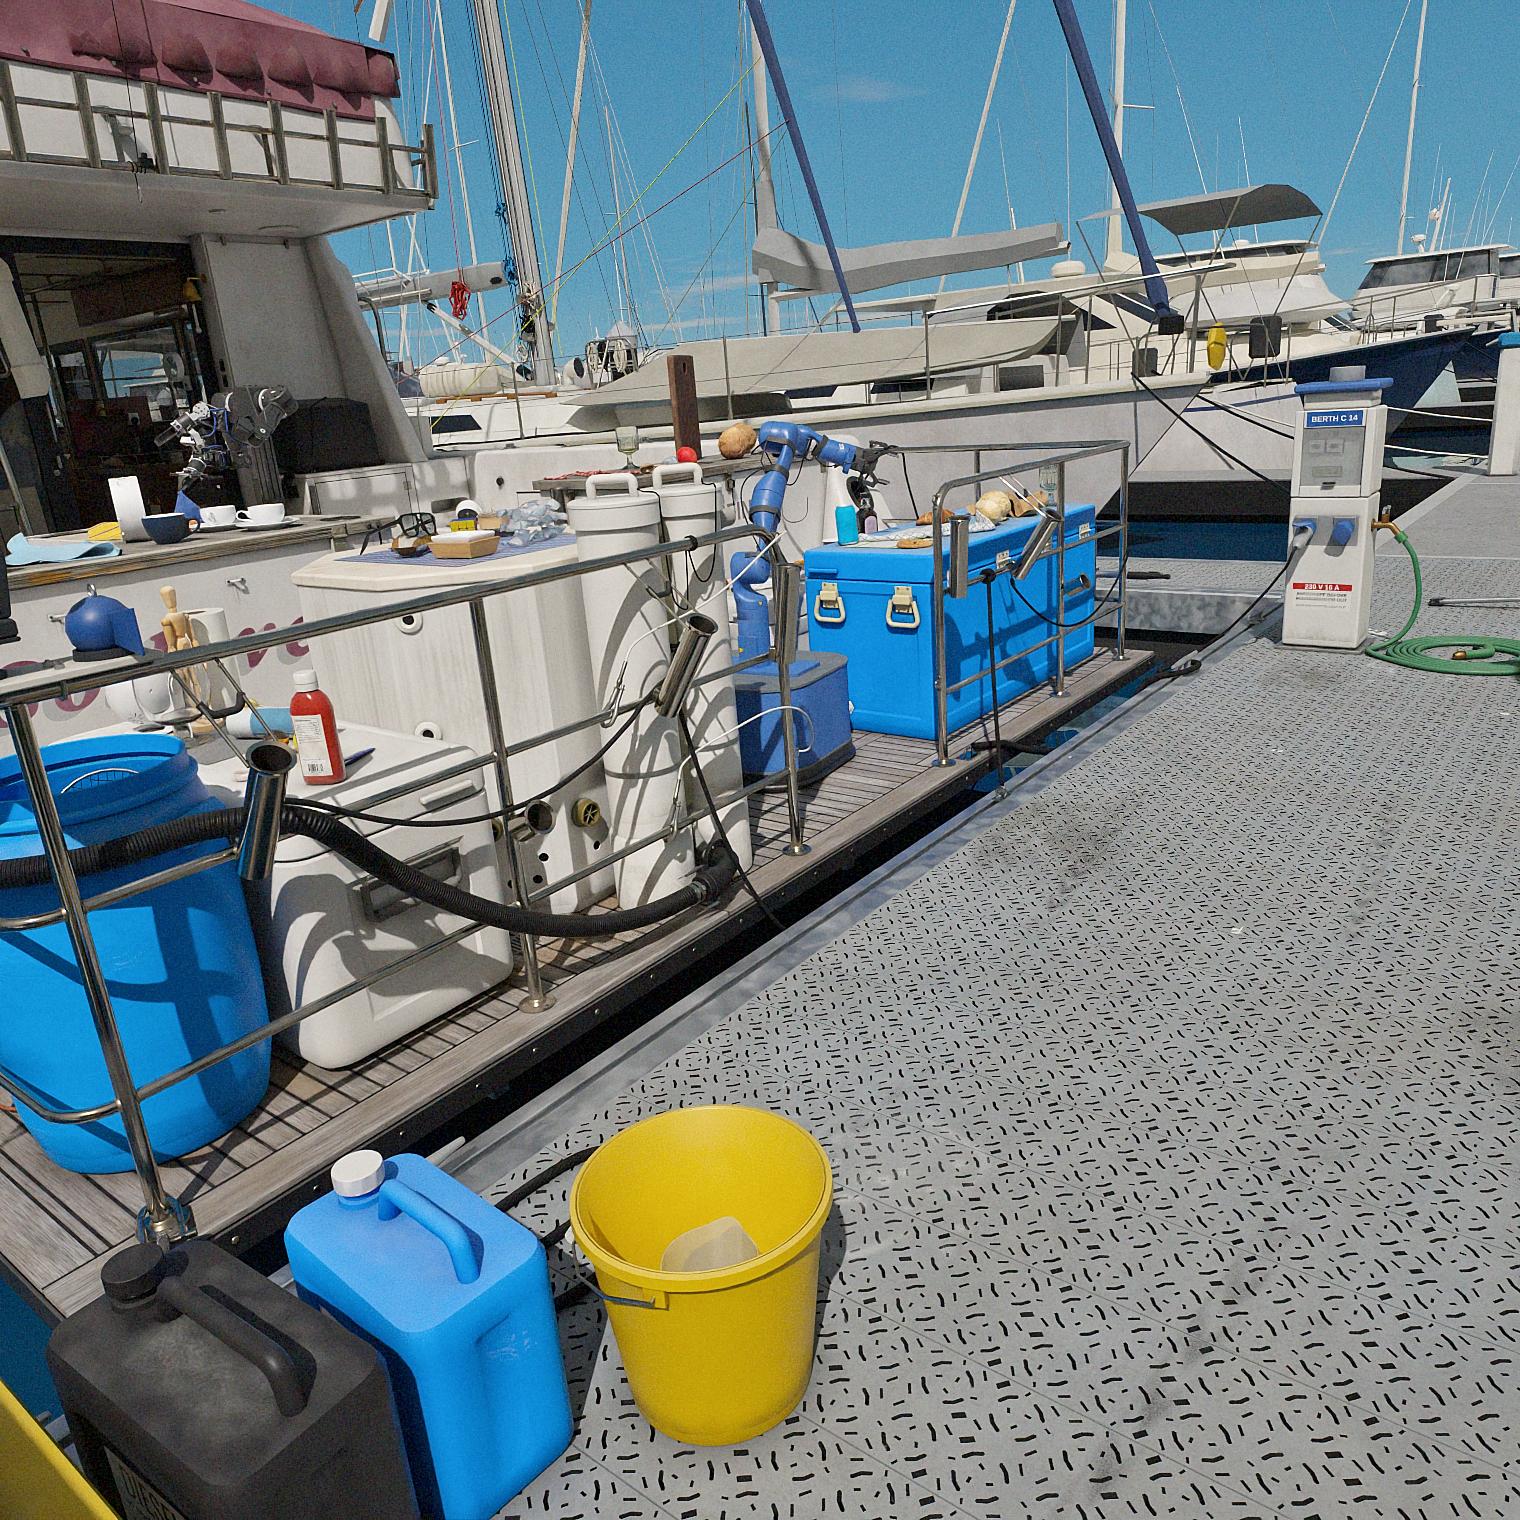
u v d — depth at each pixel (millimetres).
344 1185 1238
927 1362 1323
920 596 3428
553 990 2227
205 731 2370
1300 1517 1115
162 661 1537
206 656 1583
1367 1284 1384
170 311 6571
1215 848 2630
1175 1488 1154
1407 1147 1612
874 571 3502
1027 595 3918
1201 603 5473
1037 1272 1442
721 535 2410
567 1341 1392
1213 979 2082
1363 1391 1244
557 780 2465
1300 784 2972
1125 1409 1244
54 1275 1570
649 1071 1936
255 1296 1109
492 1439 1158
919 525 4025
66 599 2574
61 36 4132
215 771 2099
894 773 3293
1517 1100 1694
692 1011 2143
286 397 4535
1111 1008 2015
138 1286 1094
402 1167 1314
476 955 2185
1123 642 4323
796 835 2778
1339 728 3378
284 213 5240
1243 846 2629
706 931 2554
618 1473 1216
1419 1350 1289
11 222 4948
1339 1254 1433
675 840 2478
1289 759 3159
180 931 1718
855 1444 1228
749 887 2542
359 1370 1015
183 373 7122
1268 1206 1522
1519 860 2453
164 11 4388
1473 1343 1292
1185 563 6223
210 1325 1013
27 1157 1834
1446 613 4661
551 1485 1209
